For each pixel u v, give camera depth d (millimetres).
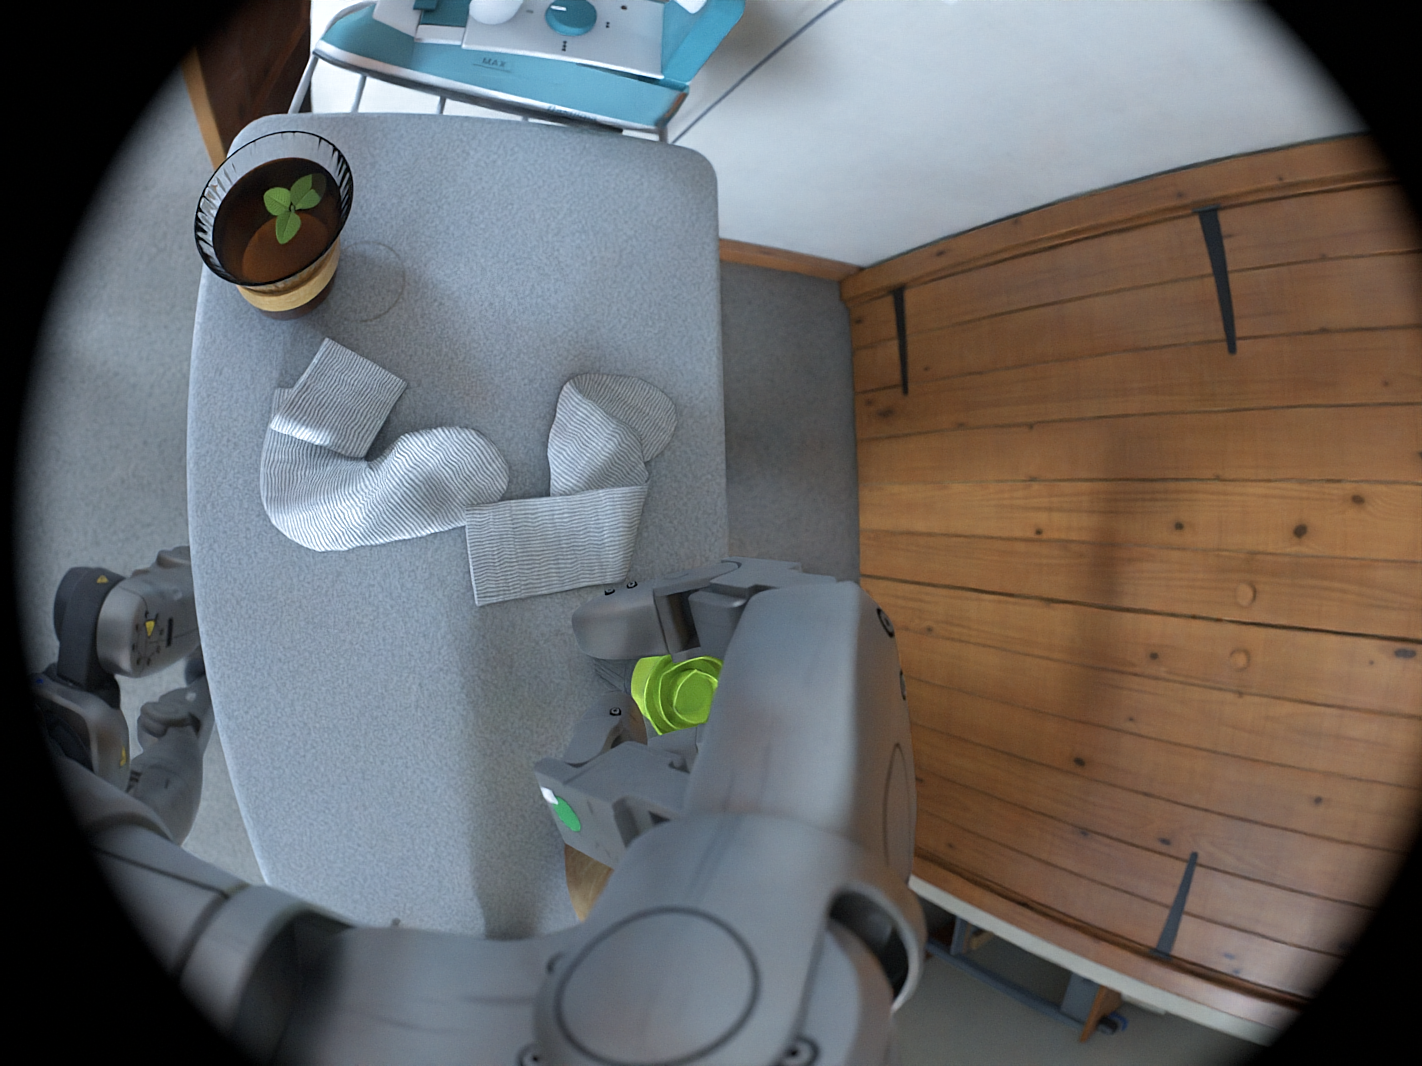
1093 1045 1257
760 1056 55
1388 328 573
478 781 383
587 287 413
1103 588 1094
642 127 427
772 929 74
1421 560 559
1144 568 1017
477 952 78
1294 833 714
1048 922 1141
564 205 400
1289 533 771
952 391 1385
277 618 314
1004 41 596
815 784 109
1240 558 852
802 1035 59
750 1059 54
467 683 380
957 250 1300
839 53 664
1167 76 583
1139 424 1007
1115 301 1015
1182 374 920
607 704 195
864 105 797
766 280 1528
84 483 731
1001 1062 1294
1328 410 692
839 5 561
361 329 335
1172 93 619
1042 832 1200
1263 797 781
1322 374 692
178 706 634
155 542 833
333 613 334
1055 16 523
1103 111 718
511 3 293
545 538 401
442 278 360
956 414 1381
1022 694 1262
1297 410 741
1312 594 734
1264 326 770
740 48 654
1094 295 1055
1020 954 1804
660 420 442
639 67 369
